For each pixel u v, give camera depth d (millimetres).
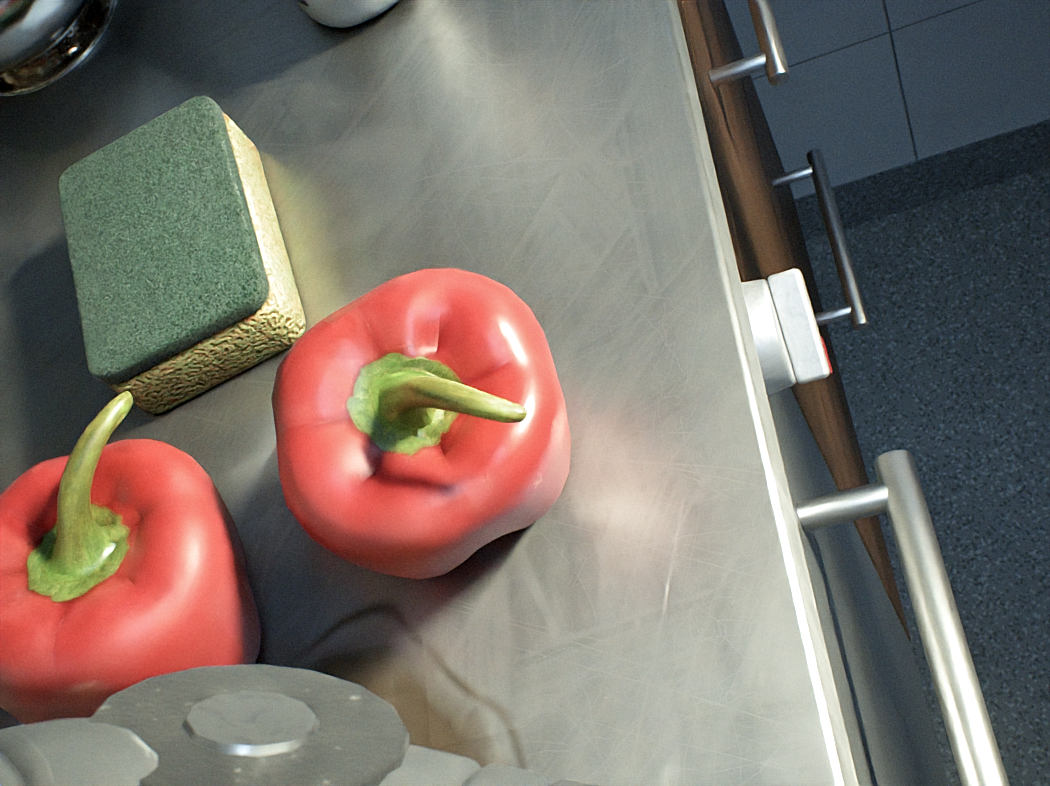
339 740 87
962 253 1377
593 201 435
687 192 423
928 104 1276
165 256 448
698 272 409
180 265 444
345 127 489
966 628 1218
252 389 452
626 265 420
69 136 542
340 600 405
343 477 344
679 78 445
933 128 1308
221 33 536
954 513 1266
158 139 474
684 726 352
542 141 454
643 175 432
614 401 400
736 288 416
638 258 419
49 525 377
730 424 384
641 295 413
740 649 355
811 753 337
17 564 368
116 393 473
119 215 464
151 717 87
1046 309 1320
